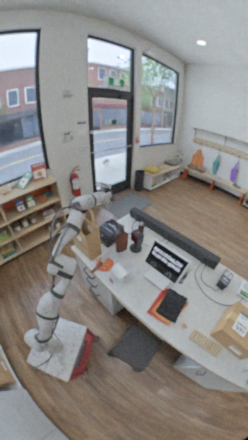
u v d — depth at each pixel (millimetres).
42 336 451
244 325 479
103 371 881
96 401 615
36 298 1444
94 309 1413
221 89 2290
